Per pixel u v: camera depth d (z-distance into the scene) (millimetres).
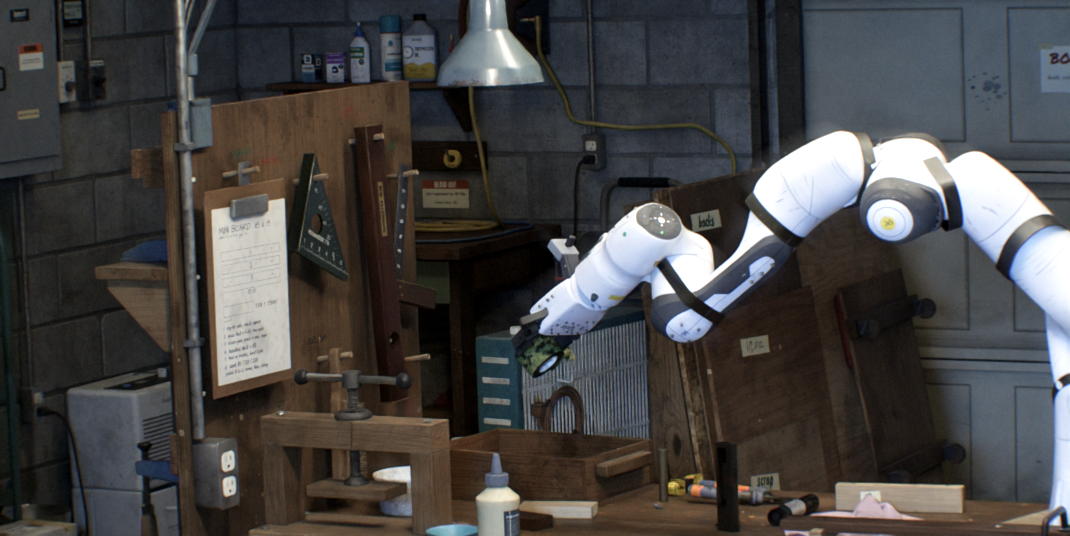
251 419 4933
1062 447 4587
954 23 8766
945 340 8892
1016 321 8786
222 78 9828
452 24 9536
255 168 4818
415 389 5398
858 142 4592
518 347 4906
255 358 4868
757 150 8993
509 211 9517
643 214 4706
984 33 8731
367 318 5248
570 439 5260
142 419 8921
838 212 7375
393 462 5335
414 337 5391
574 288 4817
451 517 4786
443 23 9551
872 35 8885
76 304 9156
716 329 6658
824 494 5083
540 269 9354
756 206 4641
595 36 9314
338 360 5078
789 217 4620
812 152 4595
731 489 4797
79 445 9001
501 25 4698
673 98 9221
